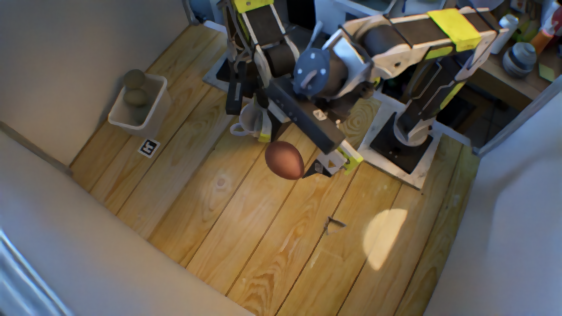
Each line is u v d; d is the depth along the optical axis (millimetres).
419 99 663
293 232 800
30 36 587
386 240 783
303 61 396
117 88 950
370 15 1119
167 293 423
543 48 946
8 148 510
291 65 540
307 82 387
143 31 927
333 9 1233
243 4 531
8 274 146
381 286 737
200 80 1001
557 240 364
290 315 719
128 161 894
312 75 380
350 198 831
